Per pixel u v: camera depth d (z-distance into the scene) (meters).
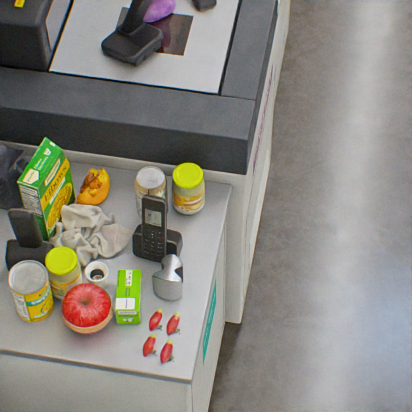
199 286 2.158
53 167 2.106
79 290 2.055
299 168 3.184
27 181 2.075
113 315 2.122
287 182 3.155
